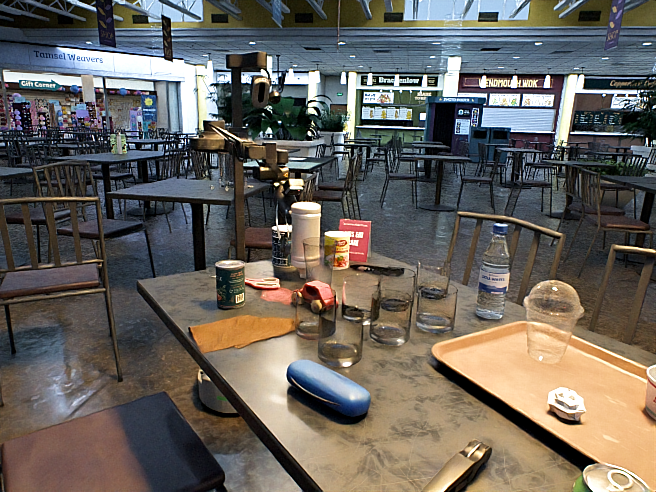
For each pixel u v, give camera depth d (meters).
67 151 6.689
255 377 0.791
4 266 3.556
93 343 2.444
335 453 0.614
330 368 0.827
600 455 0.620
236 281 1.058
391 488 0.558
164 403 1.179
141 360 2.287
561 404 0.692
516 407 0.690
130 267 3.696
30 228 1.800
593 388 0.781
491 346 0.920
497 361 0.861
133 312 2.846
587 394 0.762
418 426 0.674
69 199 1.824
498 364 0.851
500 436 0.658
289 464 0.608
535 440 0.651
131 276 3.488
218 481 0.949
